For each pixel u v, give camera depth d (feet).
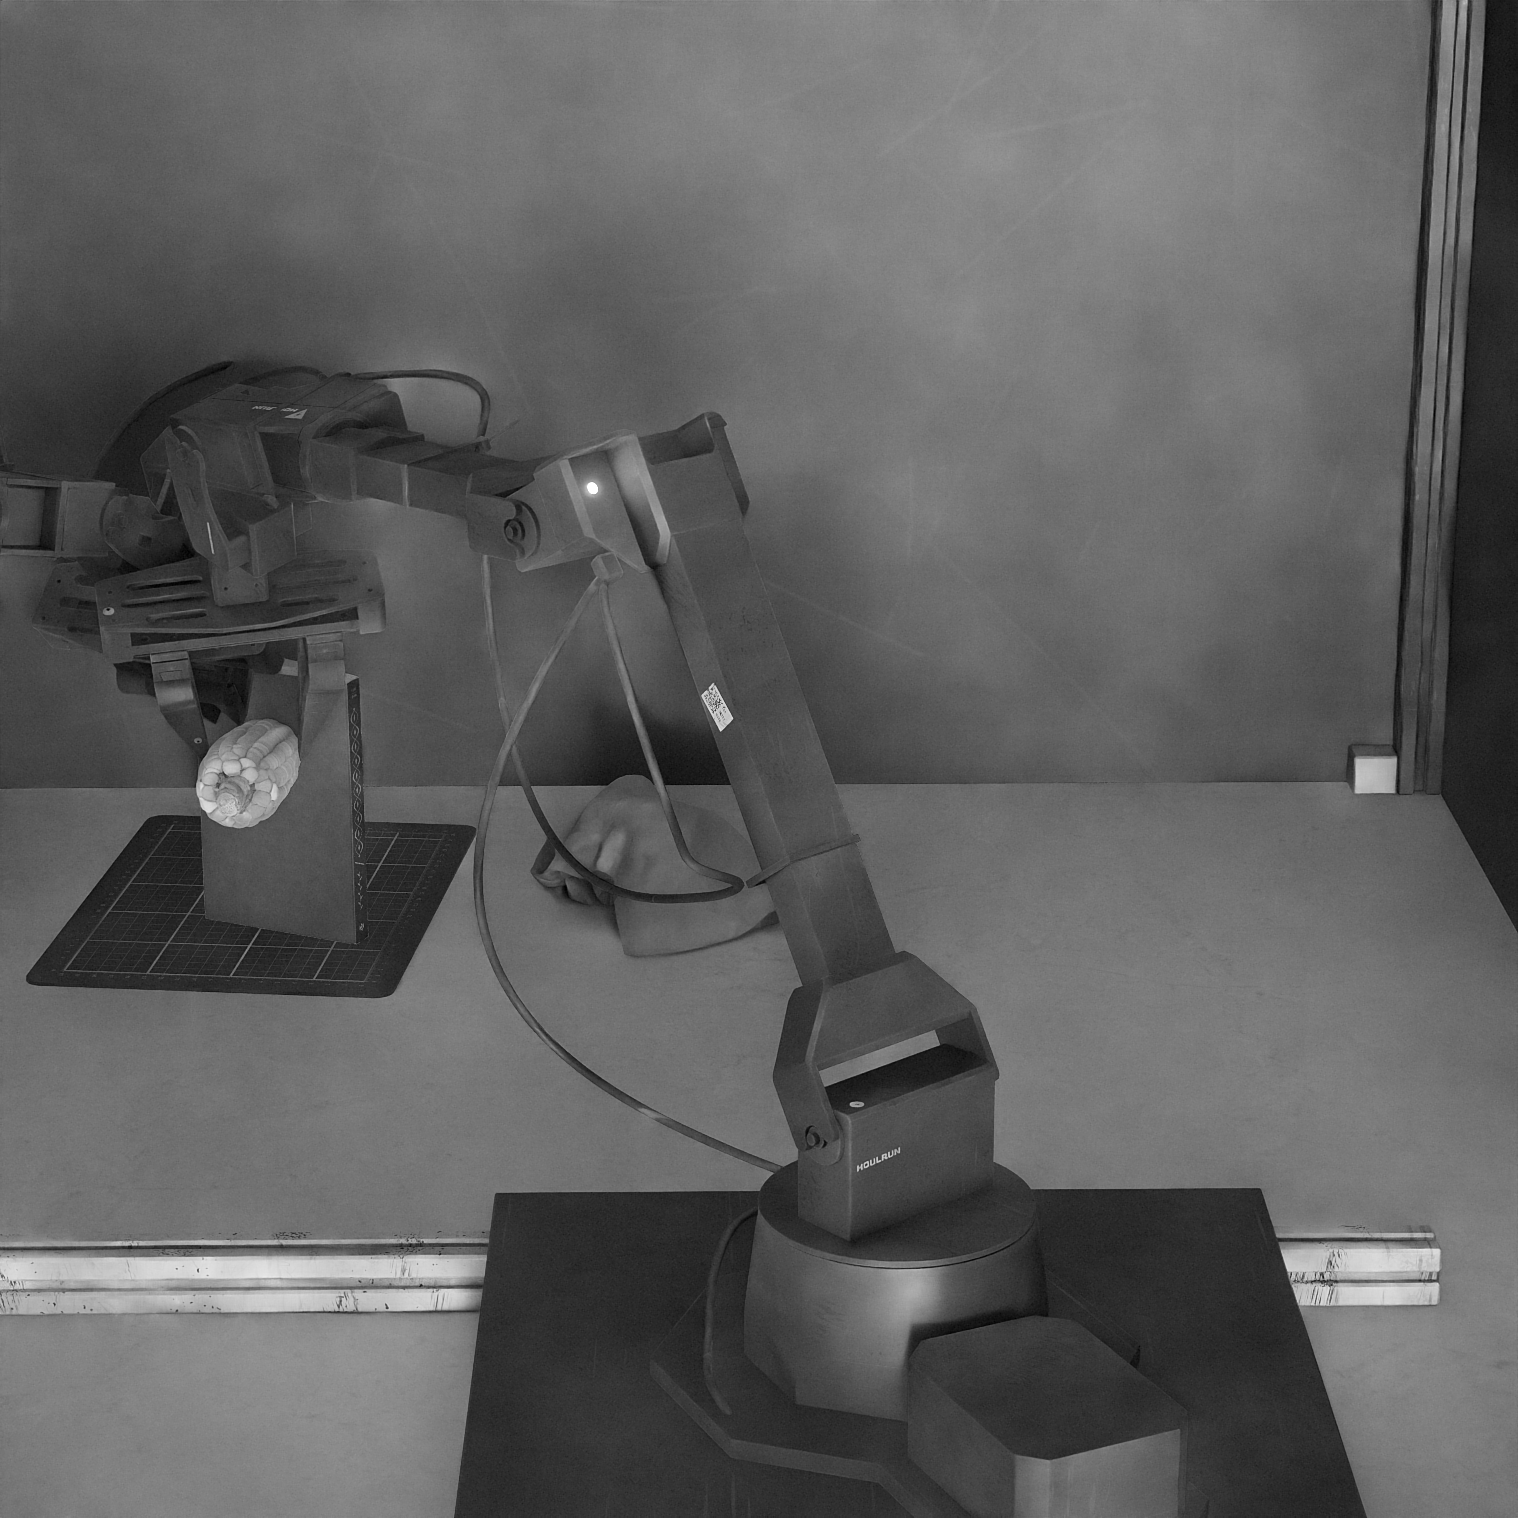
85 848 8.214
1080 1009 7.347
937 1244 5.480
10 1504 5.566
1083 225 8.224
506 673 8.519
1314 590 8.483
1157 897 7.924
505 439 8.354
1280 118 8.159
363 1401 5.858
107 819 8.391
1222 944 7.670
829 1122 5.434
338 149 8.154
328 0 8.057
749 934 7.725
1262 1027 7.261
